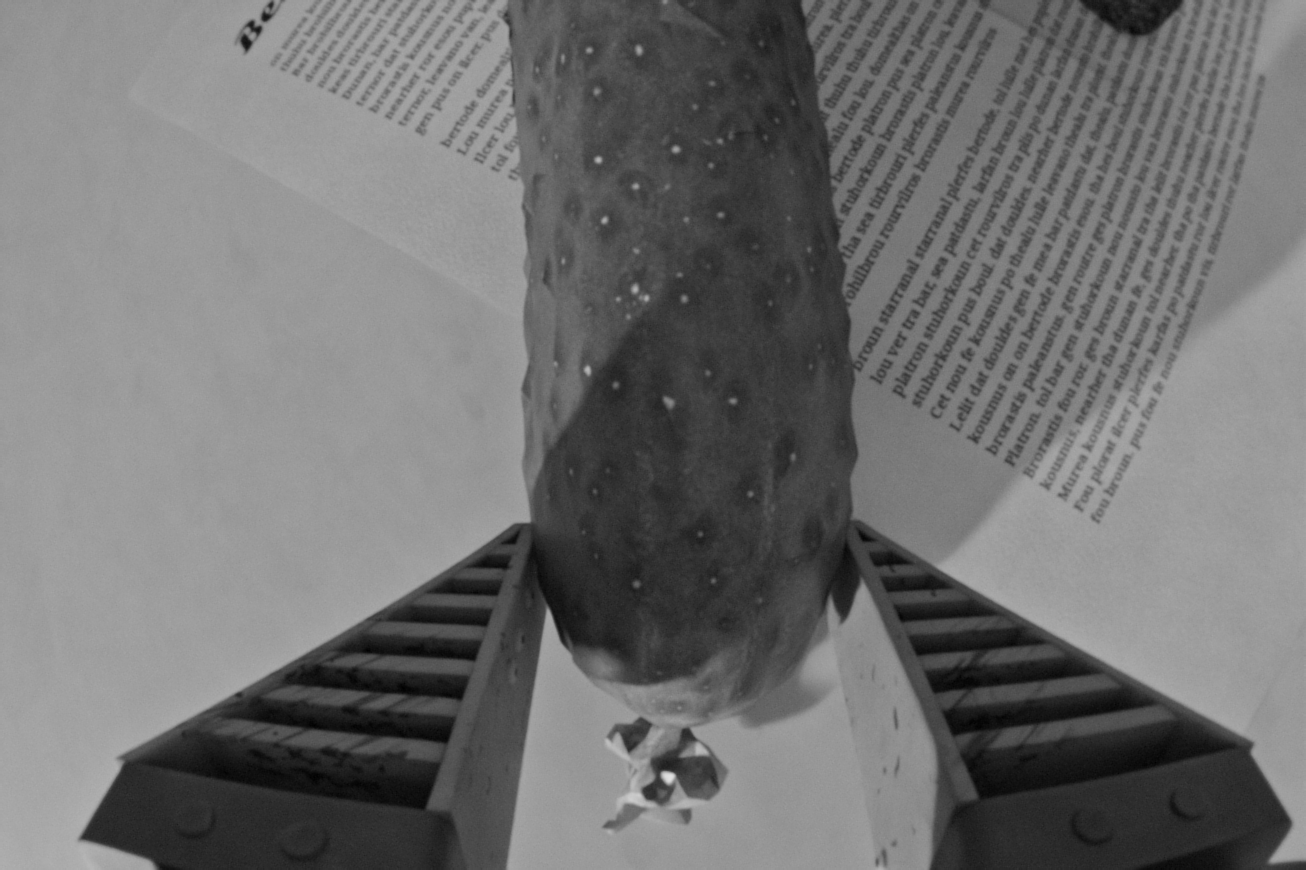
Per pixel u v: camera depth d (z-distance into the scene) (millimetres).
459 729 80
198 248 162
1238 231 130
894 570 111
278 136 160
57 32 177
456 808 70
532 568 121
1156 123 133
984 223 138
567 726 144
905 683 86
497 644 96
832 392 108
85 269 167
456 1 156
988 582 134
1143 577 130
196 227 162
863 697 105
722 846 138
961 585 105
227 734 77
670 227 99
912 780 80
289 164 159
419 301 153
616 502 101
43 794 162
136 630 159
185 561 157
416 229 154
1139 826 59
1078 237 135
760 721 139
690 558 99
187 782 69
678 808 133
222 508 157
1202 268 131
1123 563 130
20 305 170
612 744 129
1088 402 133
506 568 120
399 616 104
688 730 129
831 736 137
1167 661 127
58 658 162
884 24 143
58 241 169
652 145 100
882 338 140
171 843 61
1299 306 126
